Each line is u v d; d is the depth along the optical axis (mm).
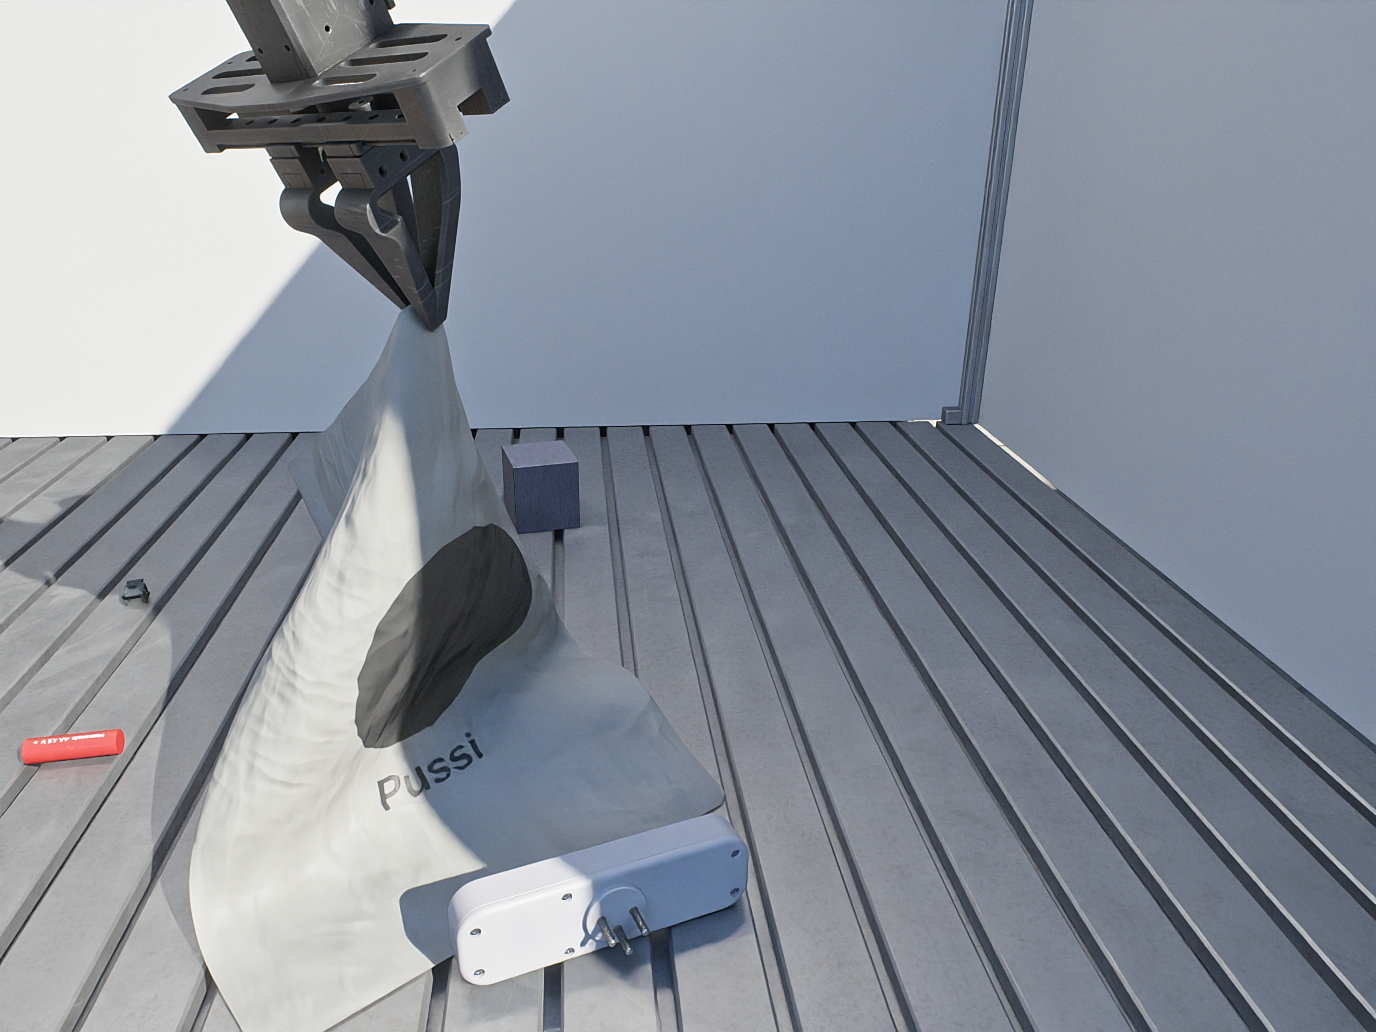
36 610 749
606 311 1129
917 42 1056
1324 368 649
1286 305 681
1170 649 720
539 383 1152
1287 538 687
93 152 1013
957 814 551
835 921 479
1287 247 679
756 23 1033
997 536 901
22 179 1016
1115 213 891
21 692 648
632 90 1045
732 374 1173
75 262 1051
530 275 1105
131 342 1087
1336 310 637
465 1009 430
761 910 501
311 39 361
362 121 361
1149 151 837
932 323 1175
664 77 1043
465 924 425
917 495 998
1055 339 1009
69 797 554
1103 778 582
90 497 955
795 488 1004
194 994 436
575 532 896
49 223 1034
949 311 1171
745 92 1057
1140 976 451
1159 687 676
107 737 582
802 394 1191
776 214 1108
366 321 1105
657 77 1042
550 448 914
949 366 1197
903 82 1070
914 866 514
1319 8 644
